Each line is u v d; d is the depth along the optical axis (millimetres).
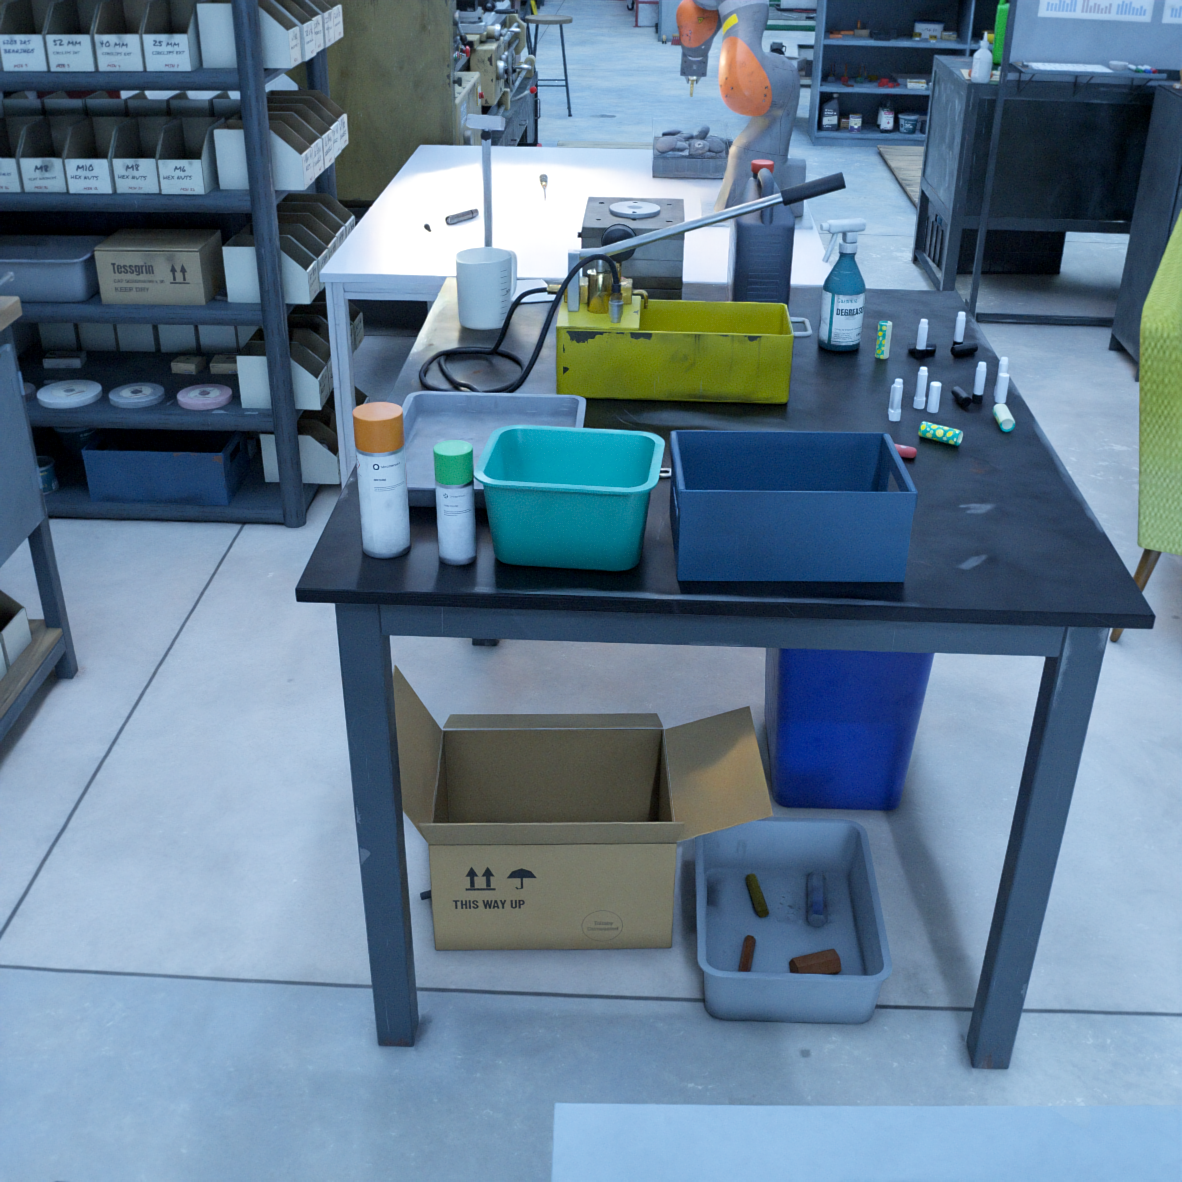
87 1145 2062
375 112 4905
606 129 9030
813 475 1962
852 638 1835
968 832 2750
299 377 3749
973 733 3052
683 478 1792
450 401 2289
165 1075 2186
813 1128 849
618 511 1779
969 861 2673
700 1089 2181
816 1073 2211
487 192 3389
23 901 2533
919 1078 2203
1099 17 4999
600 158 4693
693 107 9794
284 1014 2306
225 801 2807
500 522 1810
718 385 2357
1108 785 2889
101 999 2325
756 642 1844
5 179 3466
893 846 2711
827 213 7136
